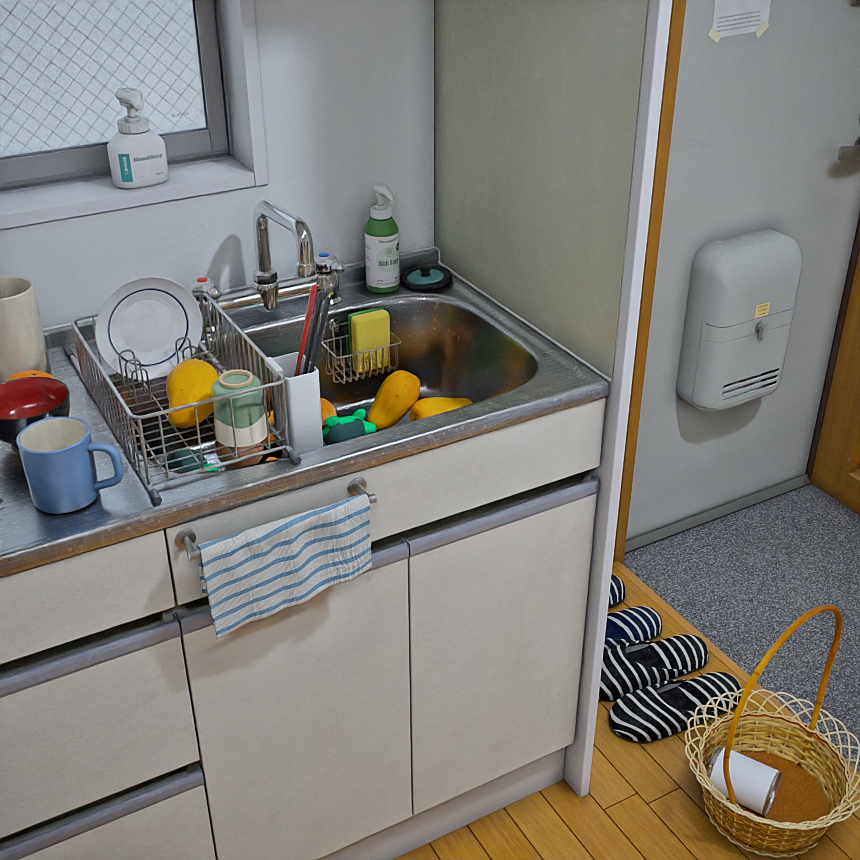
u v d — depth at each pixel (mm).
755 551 2752
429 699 1681
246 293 1716
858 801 1807
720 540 2792
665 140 2057
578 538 1681
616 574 2524
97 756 1406
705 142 2287
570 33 1432
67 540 1237
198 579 1357
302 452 1402
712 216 2395
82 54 1587
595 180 1465
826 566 2700
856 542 2784
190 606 1423
